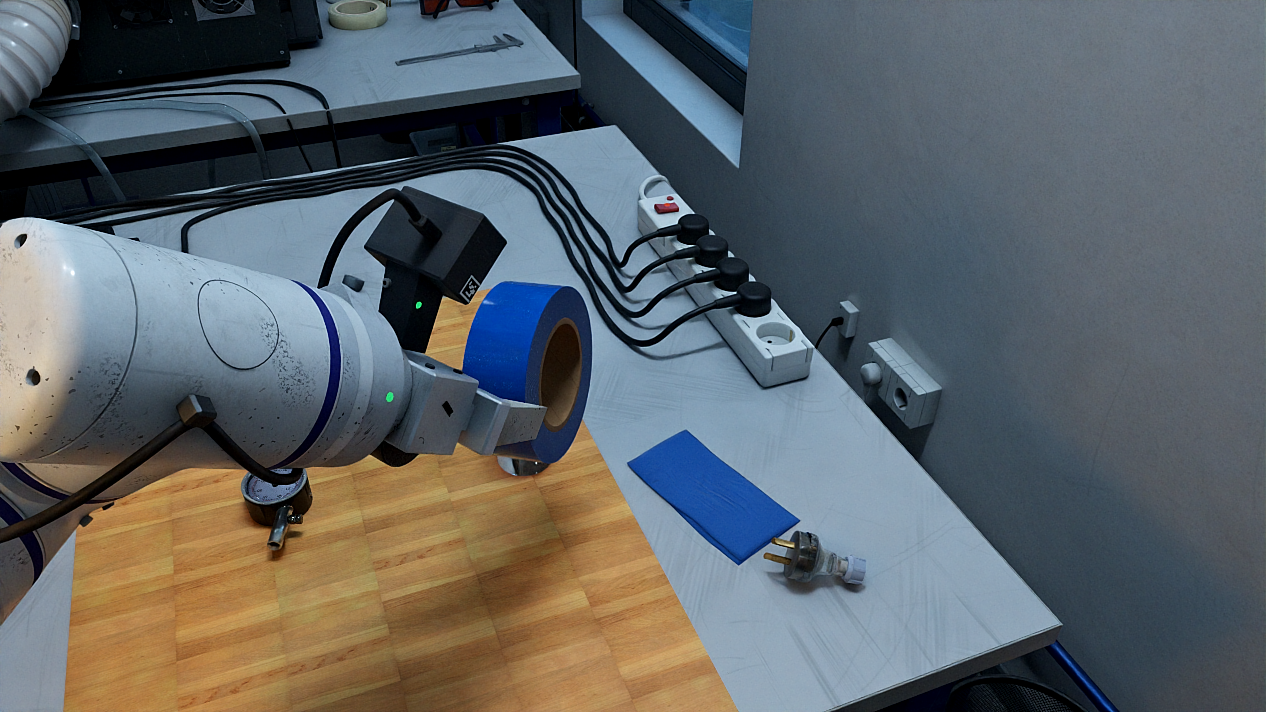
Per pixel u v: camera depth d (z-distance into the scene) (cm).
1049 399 139.9
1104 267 124.8
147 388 39.0
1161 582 127.6
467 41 176.9
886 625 76.4
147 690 71.2
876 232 171.9
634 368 101.8
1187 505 120.8
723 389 99.2
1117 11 114.3
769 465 90.5
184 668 72.7
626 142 144.4
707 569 80.7
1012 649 75.8
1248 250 105.3
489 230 55.2
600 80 292.5
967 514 165.1
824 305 195.2
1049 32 124.6
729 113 241.1
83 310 36.5
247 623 75.9
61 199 301.7
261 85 160.0
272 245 120.5
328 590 78.5
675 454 91.3
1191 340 114.8
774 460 91.1
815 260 194.5
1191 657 125.7
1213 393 113.6
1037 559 150.4
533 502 86.4
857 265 180.2
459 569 80.3
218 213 126.3
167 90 157.7
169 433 40.1
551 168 136.2
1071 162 126.0
